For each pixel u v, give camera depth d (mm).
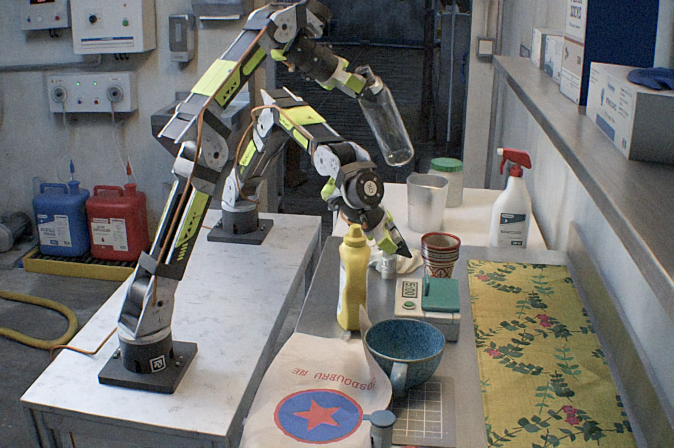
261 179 1593
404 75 9708
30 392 1046
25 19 3177
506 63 1249
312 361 1110
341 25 13650
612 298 1149
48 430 1052
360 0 13387
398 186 2137
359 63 10817
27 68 3399
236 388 1088
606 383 1034
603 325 1182
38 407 1024
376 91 1224
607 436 906
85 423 1020
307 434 932
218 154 1078
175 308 1338
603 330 1179
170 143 3125
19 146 3591
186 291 1409
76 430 1031
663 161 611
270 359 2724
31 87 3440
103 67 3340
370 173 1176
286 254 1593
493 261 1487
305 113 1333
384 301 1313
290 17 1089
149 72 3318
